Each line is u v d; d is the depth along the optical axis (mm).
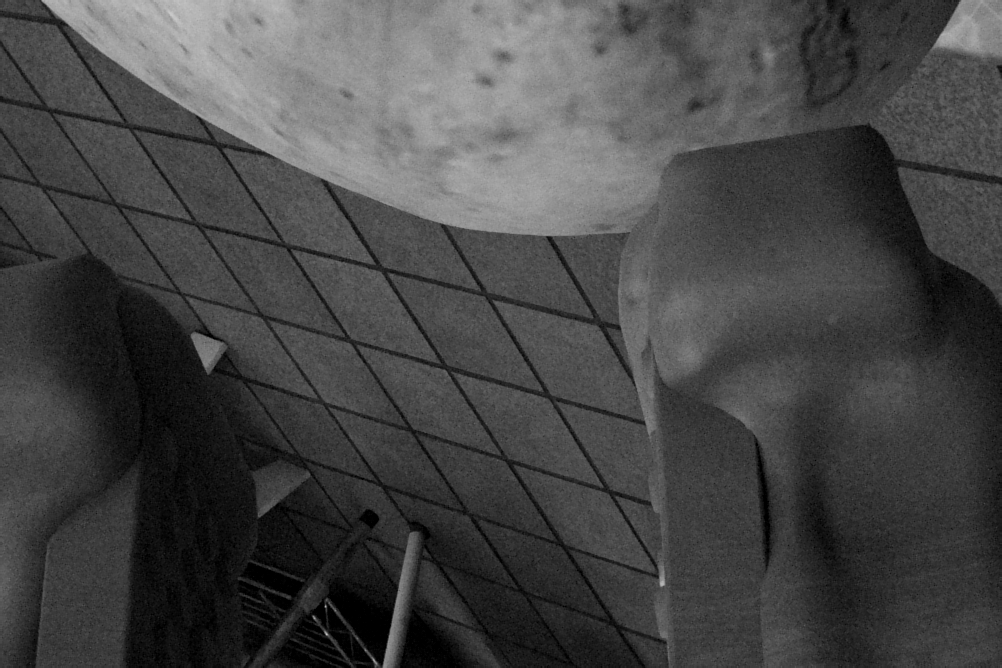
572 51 167
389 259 2682
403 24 167
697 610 130
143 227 3041
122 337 149
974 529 132
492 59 168
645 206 184
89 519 143
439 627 3520
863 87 180
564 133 173
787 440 137
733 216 138
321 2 168
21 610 140
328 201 2663
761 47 170
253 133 190
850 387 138
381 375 2942
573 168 177
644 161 176
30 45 2828
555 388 2678
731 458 137
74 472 143
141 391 149
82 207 3115
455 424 2920
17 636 139
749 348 137
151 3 184
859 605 129
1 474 143
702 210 139
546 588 3149
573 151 175
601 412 2659
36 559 142
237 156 2716
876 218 137
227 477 157
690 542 133
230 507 158
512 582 3205
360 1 167
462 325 2698
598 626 3141
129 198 2997
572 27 166
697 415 139
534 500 2959
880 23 175
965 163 1913
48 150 3039
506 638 3384
